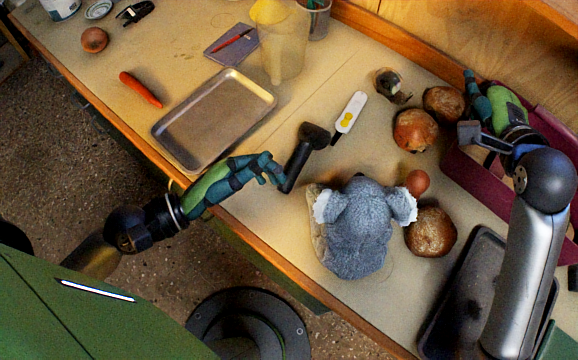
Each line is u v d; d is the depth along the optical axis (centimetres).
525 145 33.4
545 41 53.4
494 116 39.2
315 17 75.6
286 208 63.5
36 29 87.6
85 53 81.3
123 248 42.2
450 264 59.3
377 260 54.0
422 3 67.3
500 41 61.0
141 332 22.6
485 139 32.9
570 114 60.0
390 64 79.9
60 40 84.4
